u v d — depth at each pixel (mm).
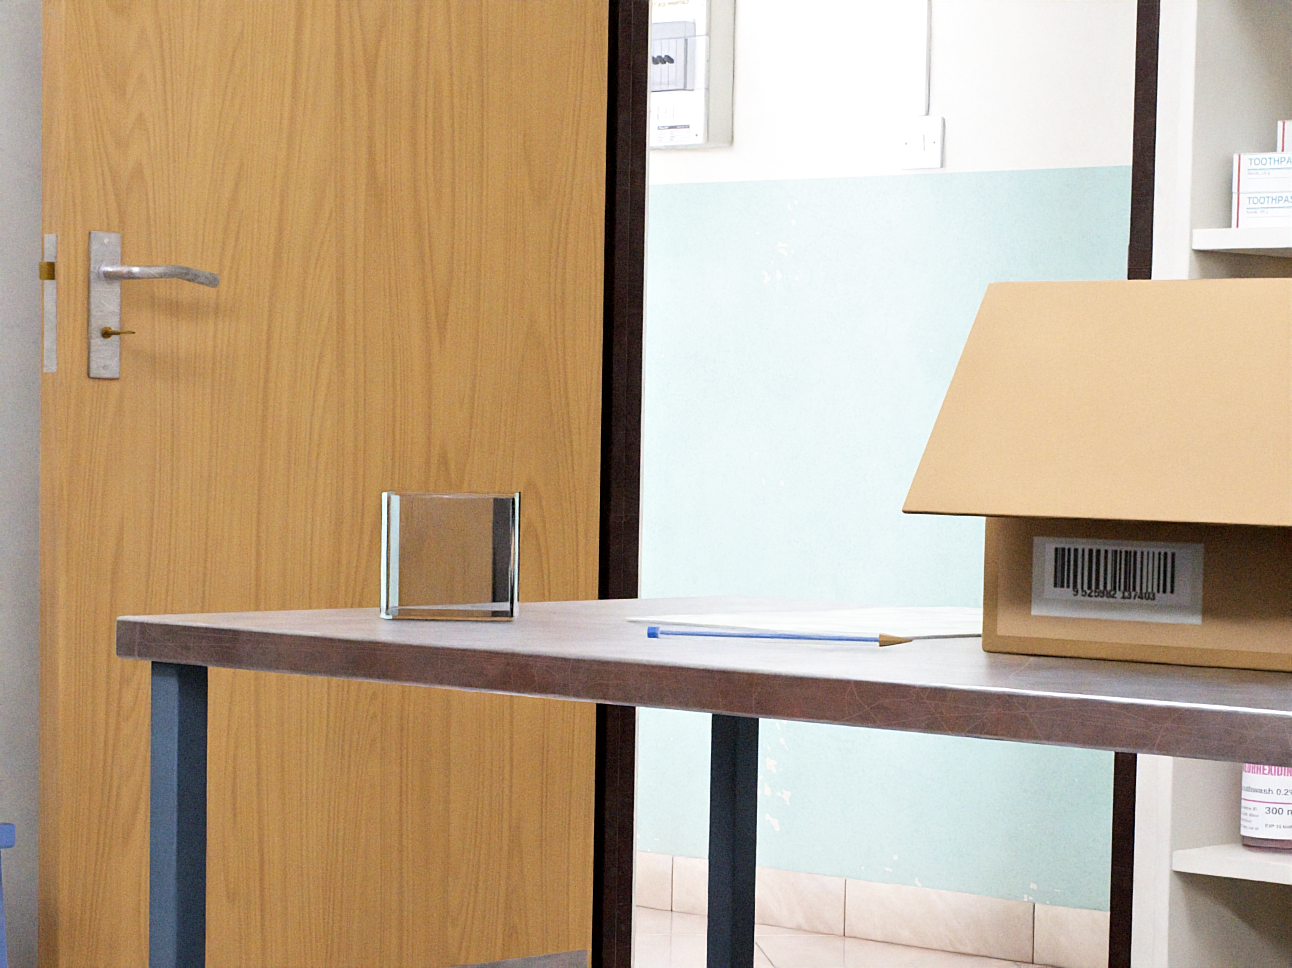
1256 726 1599
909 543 6100
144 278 3938
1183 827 3640
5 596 4162
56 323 3940
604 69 4507
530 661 1904
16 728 4187
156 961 2149
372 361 4263
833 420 6201
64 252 3931
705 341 6392
